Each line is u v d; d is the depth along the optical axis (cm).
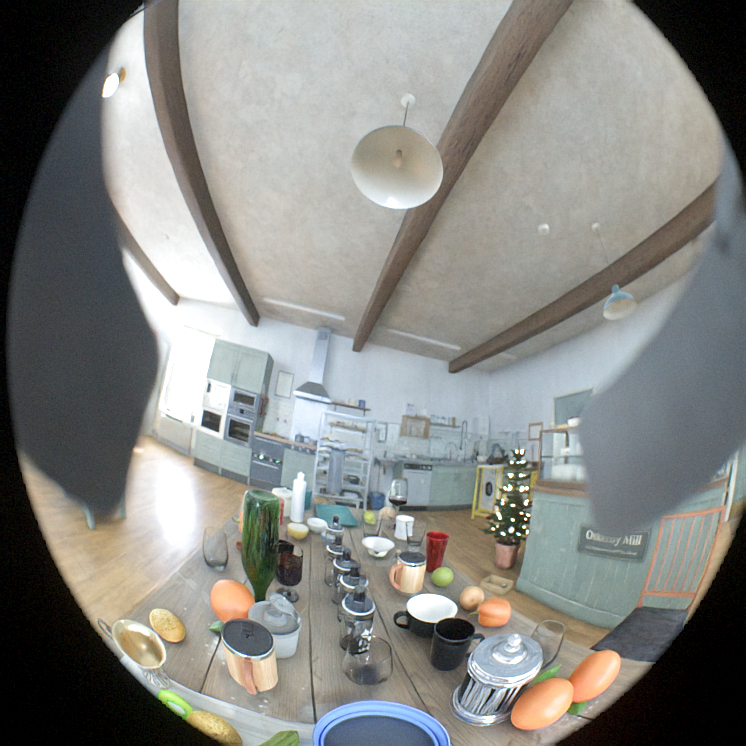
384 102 121.2
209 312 448.3
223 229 241.8
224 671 10.5
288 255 287.8
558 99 85.1
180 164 126.1
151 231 225.9
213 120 116.5
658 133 50.5
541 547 137.2
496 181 162.1
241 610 23.8
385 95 116.5
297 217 227.9
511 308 326.4
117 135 72.2
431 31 72.8
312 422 460.8
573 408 334.9
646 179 90.7
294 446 387.4
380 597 49.9
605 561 77.2
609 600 55.7
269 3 46.2
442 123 129.7
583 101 76.1
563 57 57.4
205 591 28.2
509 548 185.5
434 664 23.3
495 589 141.7
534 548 143.5
